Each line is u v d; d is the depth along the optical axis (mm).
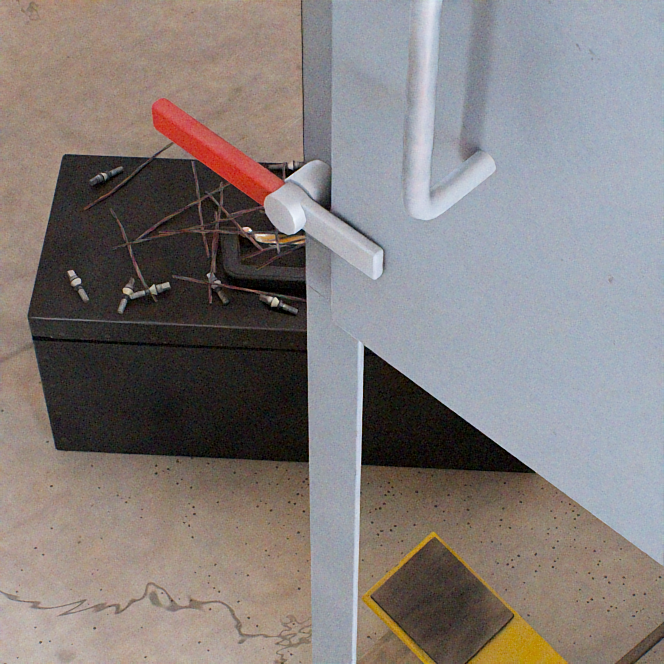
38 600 1715
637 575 1734
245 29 2255
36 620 1700
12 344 1921
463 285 688
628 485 687
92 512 1780
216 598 1716
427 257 696
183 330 1657
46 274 1692
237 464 1819
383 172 683
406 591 1592
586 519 1776
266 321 1655
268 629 1694
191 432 1787
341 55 656
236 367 1698
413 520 1775
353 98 667
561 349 665
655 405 642
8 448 1831
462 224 664
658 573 1735
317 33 689
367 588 1724
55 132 2133
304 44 700
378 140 672
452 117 628
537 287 652
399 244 705
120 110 2158
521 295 663
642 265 599
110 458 1823
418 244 695
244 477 1808
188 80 2193
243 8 2281
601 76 558
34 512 1780
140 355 1691
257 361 1688
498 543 1757
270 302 1659
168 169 1783
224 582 1728
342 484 917
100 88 2183
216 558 1746
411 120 570
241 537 1761
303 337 1655
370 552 1750
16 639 1687
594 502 713
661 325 611
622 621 1701
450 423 1749
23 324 1939
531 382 694
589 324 642
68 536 1762
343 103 674
